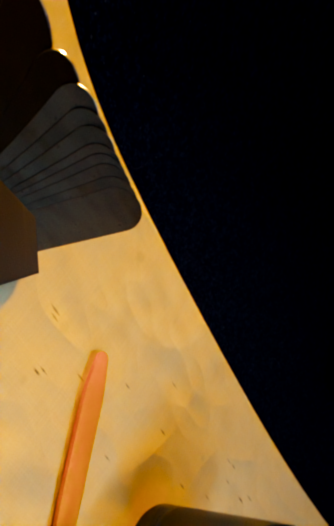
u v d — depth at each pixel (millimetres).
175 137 1588
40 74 92
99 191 105
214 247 1760
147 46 1473
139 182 1498
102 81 1379
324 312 2281
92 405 236
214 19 1629
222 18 1649
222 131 1731
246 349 1922
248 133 1819
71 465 229
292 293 2113
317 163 2101
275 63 1842
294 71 1910
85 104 92
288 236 2056
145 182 1515
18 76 95
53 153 103
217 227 1764
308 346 2220
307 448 2246
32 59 92
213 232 1751
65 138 99
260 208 1920
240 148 1803
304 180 2070
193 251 1685
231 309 1847
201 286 1723
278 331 2065
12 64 94
